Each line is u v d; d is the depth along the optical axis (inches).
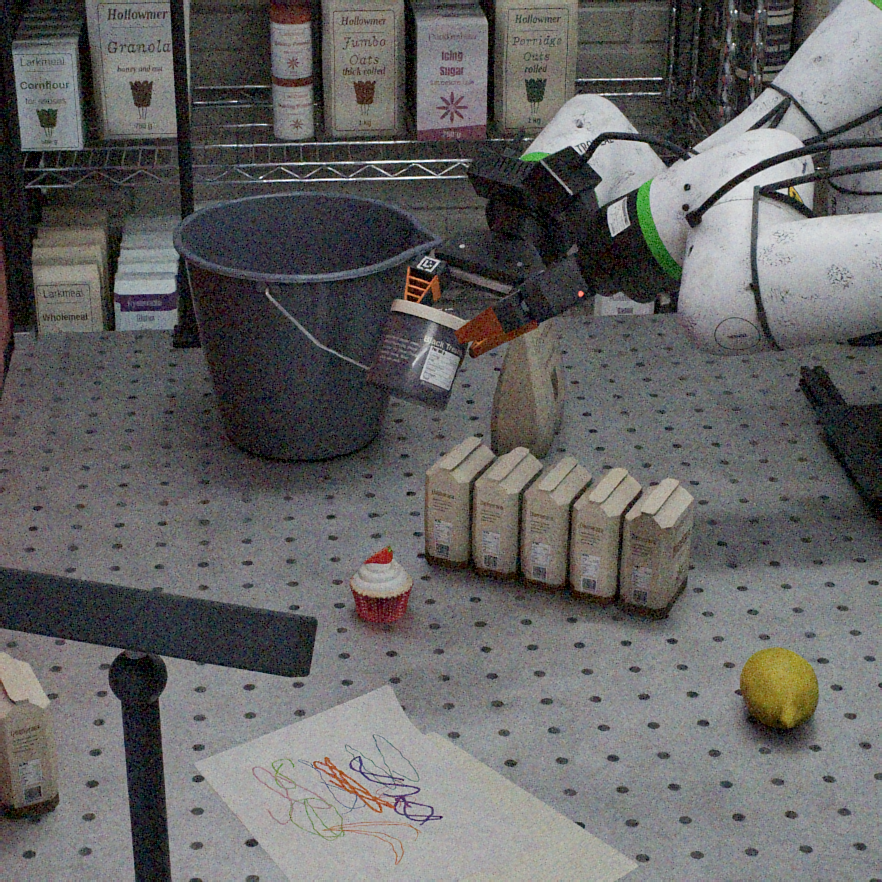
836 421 98.35
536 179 70.78
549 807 72.24
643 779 73.84
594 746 75.73
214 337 94.63
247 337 93.08
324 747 75.57
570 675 80.18
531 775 74.04
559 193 70.51
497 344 77.59
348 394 95.09
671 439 99.70
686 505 83.66
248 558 88.69
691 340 64.49
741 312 63.04
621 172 82.67
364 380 95.22
